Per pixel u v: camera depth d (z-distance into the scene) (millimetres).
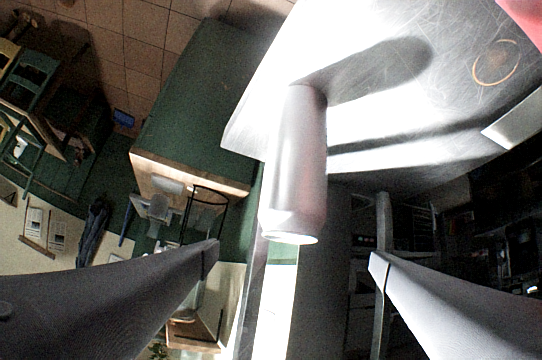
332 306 366
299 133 239
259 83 295
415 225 2734
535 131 263
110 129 2363
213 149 822
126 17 1273
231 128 387
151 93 1884
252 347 258
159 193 1017
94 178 2058
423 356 2076
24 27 1235
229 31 1168
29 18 1224
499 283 1085
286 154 228
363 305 1799
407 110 293
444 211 3536
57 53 1567
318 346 313
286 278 406
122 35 1395
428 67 230
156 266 55
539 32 67
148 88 1834
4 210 1373
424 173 431
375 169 438
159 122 783
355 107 305
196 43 1035
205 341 532
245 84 1031
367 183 495
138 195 1192
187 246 82
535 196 1210
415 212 2851
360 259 2725
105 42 1453
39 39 1429
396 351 2124
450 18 177
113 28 1347
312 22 216
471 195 1501
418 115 296
